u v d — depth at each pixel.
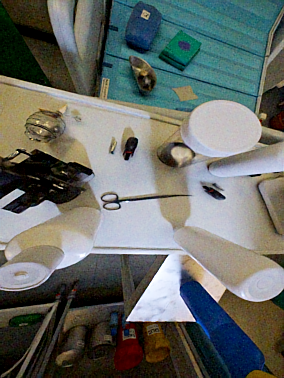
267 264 0.098
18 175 0.085
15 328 0.835
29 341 0.813
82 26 0.370
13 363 0.797
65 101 0.178
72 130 0.180
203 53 0.553
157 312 0.419
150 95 0.517
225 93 0.589
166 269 0.417
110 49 0.475
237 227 0.255
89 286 1.109
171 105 0.533
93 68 0.489
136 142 0.184
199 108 0.113
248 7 0.567
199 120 0.114
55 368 0.786
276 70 1.035
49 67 0.952
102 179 0.193
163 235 0.220
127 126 0.197
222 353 0.261
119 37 0.479
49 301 1.044
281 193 0.249
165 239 0.222
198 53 0.547
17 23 0.840
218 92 0.580
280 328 1.689
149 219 0.213
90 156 0.187
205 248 0.132
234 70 0.593
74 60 0.346
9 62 0.535
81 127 0.182
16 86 0.164
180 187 0.222
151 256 1.221
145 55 0.499
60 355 0.710
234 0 0.549
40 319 0.861
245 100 0.615
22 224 0.173
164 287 0.419
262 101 1.408
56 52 0.956
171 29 0.516
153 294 0.412
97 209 0.194
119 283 1.167
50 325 0.853
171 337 0.988
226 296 1.454
